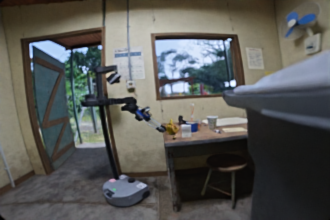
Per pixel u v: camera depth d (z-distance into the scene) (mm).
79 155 2166
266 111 256
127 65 1355
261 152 371
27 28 1235
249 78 1433
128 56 1320
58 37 1291
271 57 1418
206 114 1452
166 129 891
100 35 2312
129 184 1128
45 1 1199
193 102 1431
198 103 1435
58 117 1945
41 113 1496
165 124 1347
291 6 1177
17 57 1265
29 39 1247
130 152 1458
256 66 1420
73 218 821
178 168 1508
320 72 154
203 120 1369
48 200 997
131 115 1415
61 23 1252
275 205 285
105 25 1288
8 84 1251
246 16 1346
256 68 1422
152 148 1465
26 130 1368
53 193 1093
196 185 1258
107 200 1004
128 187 1079
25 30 1236
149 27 1318
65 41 2308
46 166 1437
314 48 1020
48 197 1035
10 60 1264
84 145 2744
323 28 970
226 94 556
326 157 165
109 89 1374
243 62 1409
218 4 1315
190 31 1344
